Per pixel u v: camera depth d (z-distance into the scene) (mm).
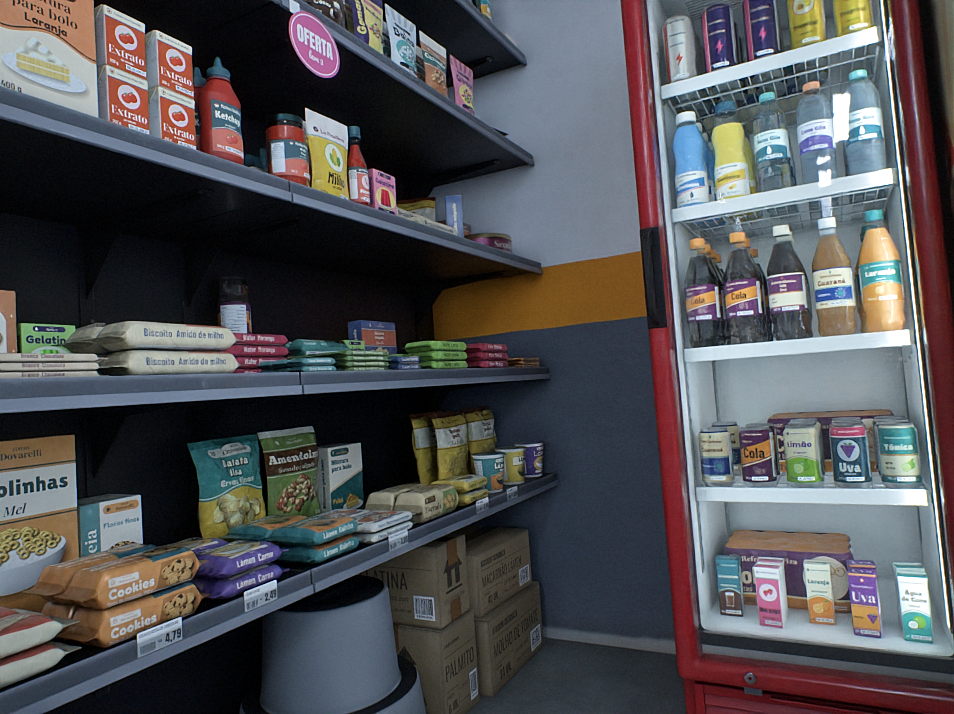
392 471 2060
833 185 1259
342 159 1325
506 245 2002
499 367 1838
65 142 867
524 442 2128
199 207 1193
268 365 1201
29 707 728
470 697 1688
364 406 1967
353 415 1920
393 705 1326
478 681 1731
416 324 2245
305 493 1512
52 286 1209
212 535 1290
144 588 870
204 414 1424
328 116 1693
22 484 980
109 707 1232
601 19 2065
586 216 2080
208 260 1425
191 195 1113
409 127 1801
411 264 1874
